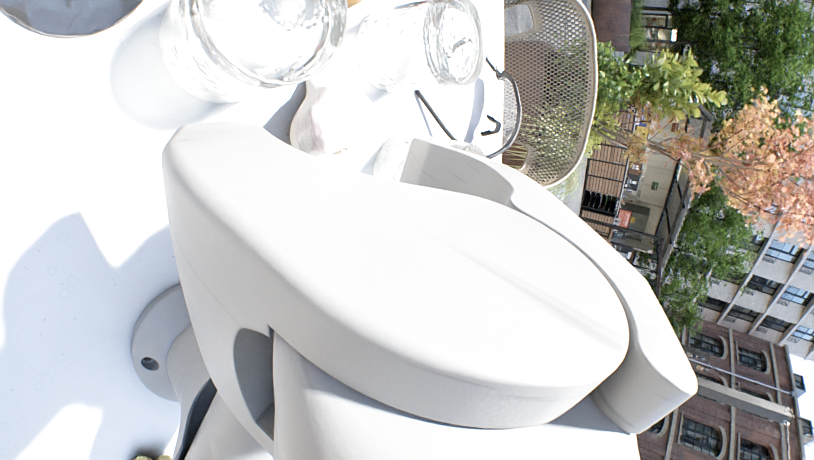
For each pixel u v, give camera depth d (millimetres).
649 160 7248
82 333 126
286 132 214
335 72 230
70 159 109
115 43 110
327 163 54
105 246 133
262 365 60
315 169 50
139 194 144
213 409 118
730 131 1423
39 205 100
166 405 176
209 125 75
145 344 150
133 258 148
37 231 101
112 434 142
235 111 179
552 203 75
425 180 114
